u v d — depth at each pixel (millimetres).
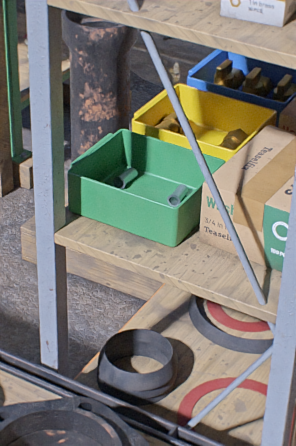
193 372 1951
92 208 1642
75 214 1668
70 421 1504
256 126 1855
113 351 1952
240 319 2084
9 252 3195
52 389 1650
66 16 2815
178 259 1574
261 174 1575
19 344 2843
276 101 1851
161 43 4493
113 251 1587
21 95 3421
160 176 1759
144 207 1584
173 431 1606
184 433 1616
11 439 1490
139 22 1344
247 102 1881
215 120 1894
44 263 1665
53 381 1720
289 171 1585
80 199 1646
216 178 1563
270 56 1270
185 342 2021
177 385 1920
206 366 1965
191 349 2005
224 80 1966
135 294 2999
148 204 1577
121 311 2973
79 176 1623
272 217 1513
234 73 2009
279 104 1849
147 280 2947
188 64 4327
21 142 3484
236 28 1315
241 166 1594
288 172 1582
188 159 1711
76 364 2782
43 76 1471
